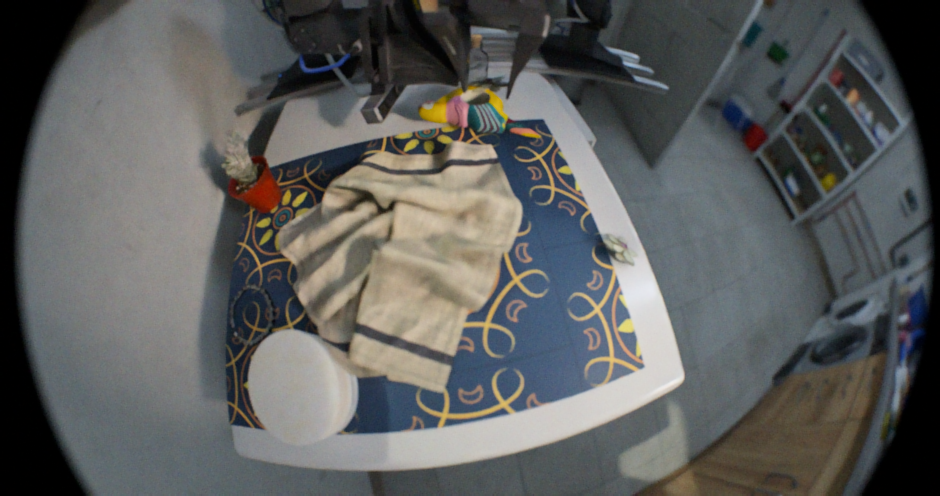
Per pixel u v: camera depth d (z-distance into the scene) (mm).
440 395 209
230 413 177
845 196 817
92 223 94
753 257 1227
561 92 435
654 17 1030
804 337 939
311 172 313
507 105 379
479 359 224
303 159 325
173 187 250
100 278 104
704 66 831
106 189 115
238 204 437
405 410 202
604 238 281
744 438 572
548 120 366
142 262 183
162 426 140
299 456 173
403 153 325
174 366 205
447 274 217
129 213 160
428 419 199
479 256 239
